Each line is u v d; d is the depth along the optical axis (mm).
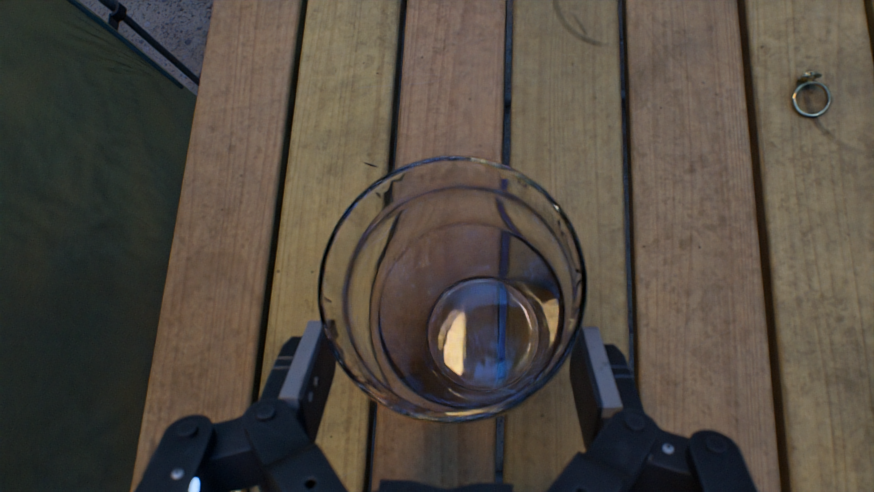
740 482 133
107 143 733
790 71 336
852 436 285
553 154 344
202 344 345
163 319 352
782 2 348
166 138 851
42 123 631
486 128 354
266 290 352
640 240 324
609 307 317
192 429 145
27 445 613
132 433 775
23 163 610
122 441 757
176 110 875
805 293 304
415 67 372
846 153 320
